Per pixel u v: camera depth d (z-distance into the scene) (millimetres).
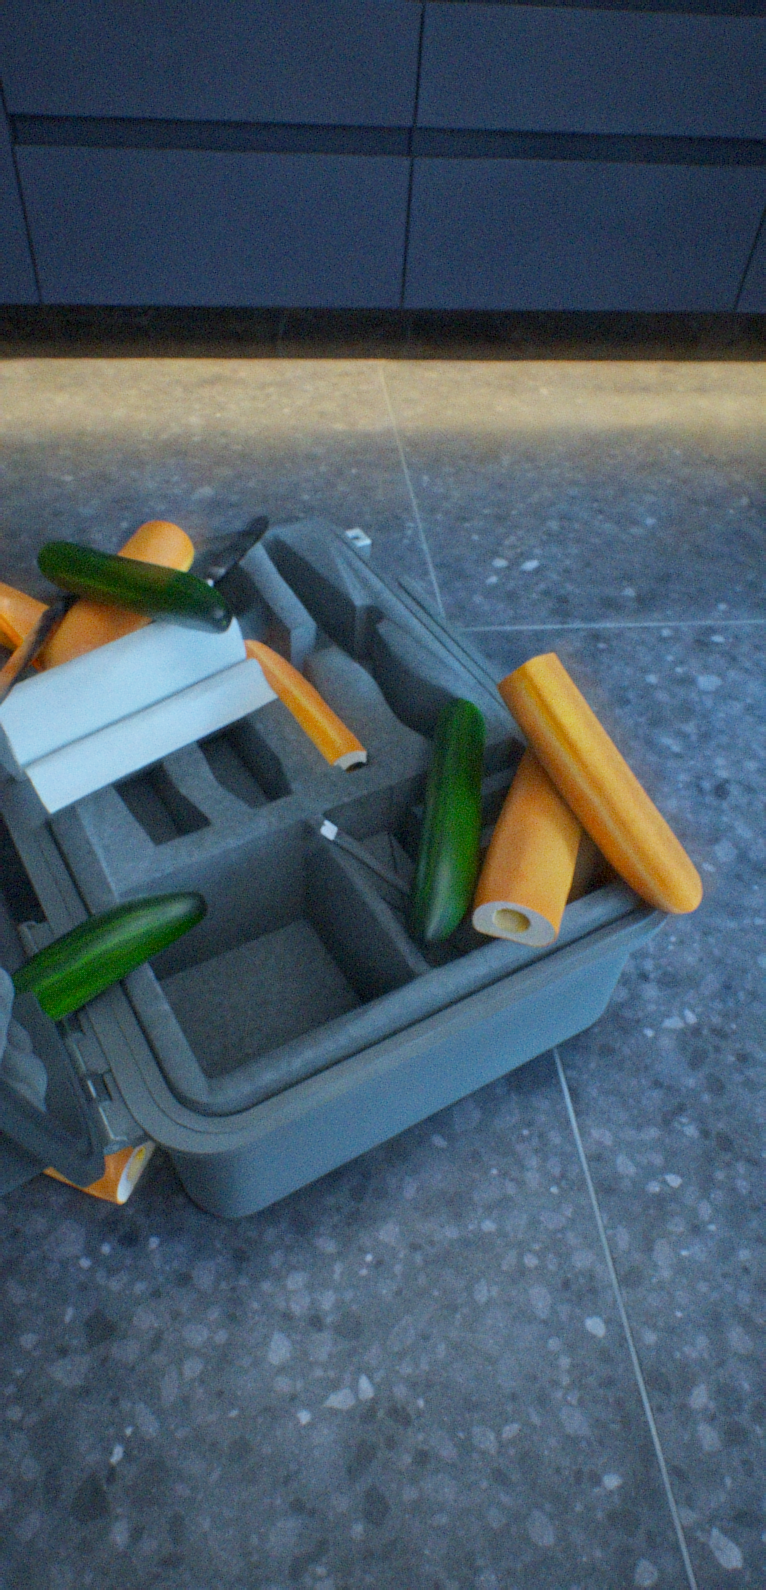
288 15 1134
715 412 1443
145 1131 500
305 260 1330
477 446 1332
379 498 1225
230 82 1175
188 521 1165
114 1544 501
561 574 1130
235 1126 500
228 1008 663
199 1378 554
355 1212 622
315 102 1199
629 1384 563
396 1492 522
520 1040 650
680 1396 561
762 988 755
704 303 1433
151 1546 501
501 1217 625
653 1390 562
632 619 1077
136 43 1138
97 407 1351
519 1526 515
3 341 1422
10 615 709
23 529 1135
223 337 1452
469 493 1245
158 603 659
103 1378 551
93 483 1213
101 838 616
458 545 1161
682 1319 589
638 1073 700
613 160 1311
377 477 1260
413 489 1245
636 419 1414
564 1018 667
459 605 1078
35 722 618
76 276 1313
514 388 1463
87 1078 514
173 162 1229
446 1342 573
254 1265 597
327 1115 561
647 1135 668
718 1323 588
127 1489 517
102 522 1154
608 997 692
